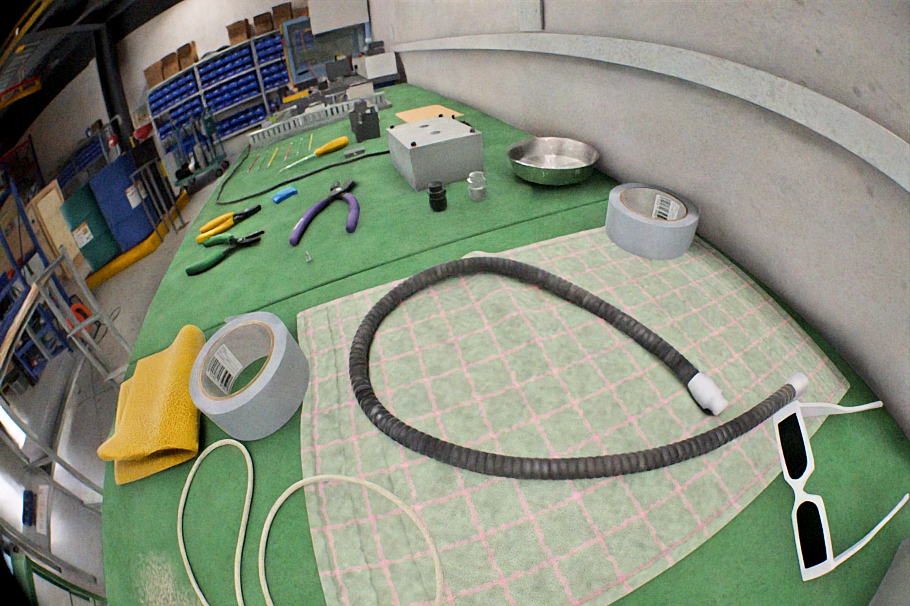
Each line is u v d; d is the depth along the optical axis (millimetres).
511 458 205
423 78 1403
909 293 158
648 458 195
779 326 280
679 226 335
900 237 159
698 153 382
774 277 333
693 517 171
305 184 613
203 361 232
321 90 1592
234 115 5857
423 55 1287
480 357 284
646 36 364
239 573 142
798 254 291
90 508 507
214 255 422
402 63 1684
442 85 1202
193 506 173
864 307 218
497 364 278
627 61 400
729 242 387
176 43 3966
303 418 243
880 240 184
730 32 252
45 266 994
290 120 959
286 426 239
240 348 273
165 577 116
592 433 228
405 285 332
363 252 411
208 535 159
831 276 254
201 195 3151
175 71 4194
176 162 4118
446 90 1181
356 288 361
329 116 1020
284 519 182
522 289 340
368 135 779
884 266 185
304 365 269
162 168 2515
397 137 529
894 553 76
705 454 203
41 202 1539
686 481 191
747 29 230
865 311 217
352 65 2298
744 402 227
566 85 574
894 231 165
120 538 122
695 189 411
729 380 245
